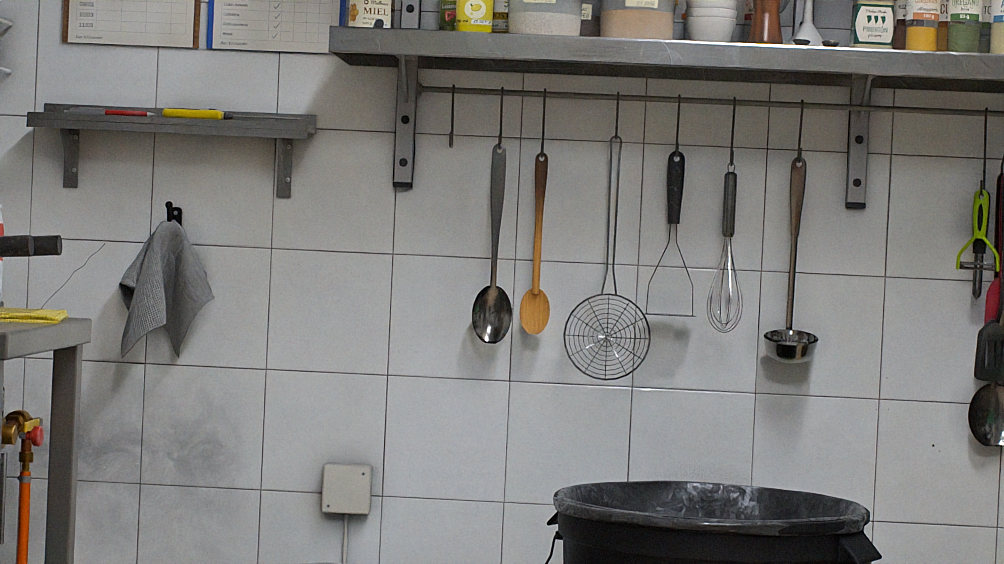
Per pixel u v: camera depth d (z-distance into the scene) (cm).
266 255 364.1
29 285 365.8
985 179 356.0
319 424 364.3
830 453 360.8
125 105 364.5
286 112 363.4
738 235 360.7
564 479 362.7
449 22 349.4
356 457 364.1
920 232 359.4
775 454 361.2
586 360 362.2
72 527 308.2
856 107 353.9
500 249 362.4
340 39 334.6
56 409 306.5
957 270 359.3
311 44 362.3
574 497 342.5
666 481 356.3
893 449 360.4
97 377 365.7
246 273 364.3
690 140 360.7
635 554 315.2
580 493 345.1
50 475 306.7
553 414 362.6
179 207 364.5
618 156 355.8
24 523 305.7
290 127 352.3
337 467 360.9
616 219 355.5
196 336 364.8
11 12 365.0
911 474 360.3
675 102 355.4
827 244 360.1
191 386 365.0
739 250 360.7
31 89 365.1
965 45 335.8
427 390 363.4
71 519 307.4
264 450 364.7
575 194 361.7
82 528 366.3
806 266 360.3
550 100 361.5
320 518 364.6
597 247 361.7
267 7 362.5
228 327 364.6
